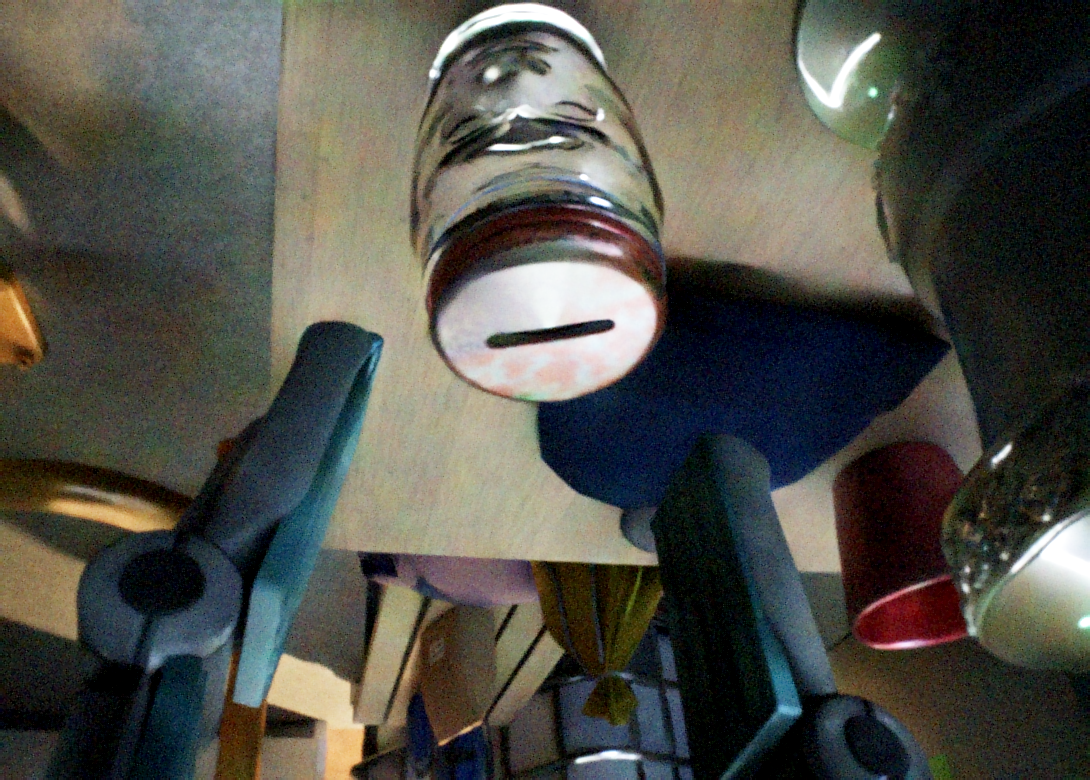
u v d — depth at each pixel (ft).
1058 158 0.568
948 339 1.382
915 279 0.743
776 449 1.482
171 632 0.267
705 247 1.182
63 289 4.609
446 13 0.886
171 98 3.751
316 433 0.370
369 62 0.924
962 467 1.720
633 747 6.755
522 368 0.743
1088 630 0.511
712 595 0.409
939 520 1.464
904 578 1.424
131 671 0.267
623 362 0.746
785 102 1.002
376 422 1.447
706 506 0.445
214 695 0.301
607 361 0.744
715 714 0.373
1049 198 0.562
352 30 0.893
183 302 4.764
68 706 9.862
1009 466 0.485
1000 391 0.572
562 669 7.200
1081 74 0.577
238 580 0.294
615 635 2.794
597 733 6.765
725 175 1.084
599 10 0.895
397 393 1.389
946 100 0.656
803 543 1.935
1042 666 0.633
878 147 0.816
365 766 8.713
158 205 4.216
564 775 6.642
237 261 4.555
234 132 3.921
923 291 0.750
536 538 1.814
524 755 7.135
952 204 0.658
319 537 0.383
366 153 1.019
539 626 5.077
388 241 1.132
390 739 8.707
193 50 3.579
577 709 6.933
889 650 8.913
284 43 0.899
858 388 1.342
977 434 1.623
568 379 0.759
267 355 5.173
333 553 7.219
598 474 1.509
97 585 0.272
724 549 0.411
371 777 8.702
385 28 0.894
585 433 1.413
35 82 3.624
